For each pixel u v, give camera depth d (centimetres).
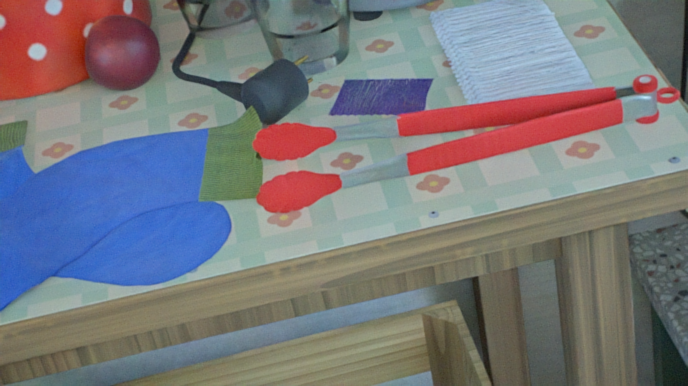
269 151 97.0
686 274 149.5
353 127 96.0
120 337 89.1
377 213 90.5
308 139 96.4
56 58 108.8
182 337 98.5
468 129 95.5
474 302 160.2
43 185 98.9
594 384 105.5
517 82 100.6
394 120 95.6
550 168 91.4
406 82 103.3
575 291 100.4
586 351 103.6
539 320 163.1
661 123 93.6
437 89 101.8
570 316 102.5
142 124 104.5
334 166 95.8
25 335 87.9
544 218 89.2
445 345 145.9
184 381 144.4
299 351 145.1
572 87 98.8
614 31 104.4
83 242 92.3
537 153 93.1
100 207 95.5
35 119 107.7
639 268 152.6
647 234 156.1
